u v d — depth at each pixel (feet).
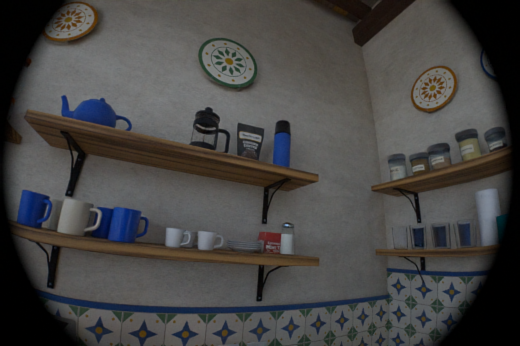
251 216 3.188
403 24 4.661
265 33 4.414
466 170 2.609
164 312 2.360
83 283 2.151
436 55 3.836
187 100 3.283
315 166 3.949
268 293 2.972
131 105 2.917
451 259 3.028
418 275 3.415
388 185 3.601
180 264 2.635
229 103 3.573
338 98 4.768
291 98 4.176
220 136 3.342
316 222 3.623
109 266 2.314
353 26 6.118
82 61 2.776
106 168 2.584
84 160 2.499
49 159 2.328
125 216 1.966
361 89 5.257
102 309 2.124
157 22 3.444
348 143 4.487
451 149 3.388
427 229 3.510
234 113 3.559
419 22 4.249
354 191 4.179
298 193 3.636
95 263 2.262
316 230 3.579
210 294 2.673
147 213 2.645
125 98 2.906
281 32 4.634
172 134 3.047
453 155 3.341
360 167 4.437
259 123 3.707
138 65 3.110
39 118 1.761
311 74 4.623
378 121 4.982
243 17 4.296
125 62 3.038
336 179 4.071
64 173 2.367
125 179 2.644
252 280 2.936
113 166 2.625
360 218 4.054
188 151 2.280
